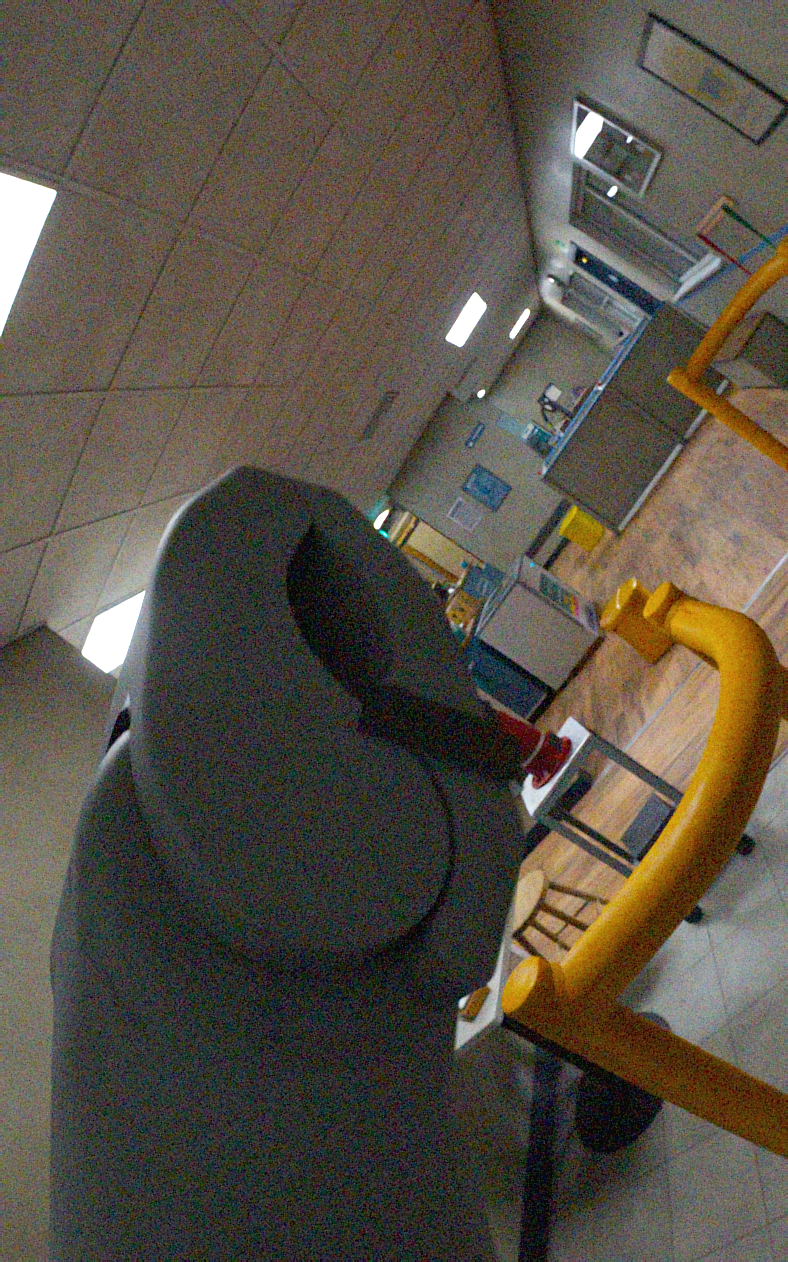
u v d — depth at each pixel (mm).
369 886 91
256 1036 81
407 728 113
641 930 717
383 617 135
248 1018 82
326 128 2336
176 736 93
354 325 4191
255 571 126
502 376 15678
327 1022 86
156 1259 61
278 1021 83
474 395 13040
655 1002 2105
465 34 2735
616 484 7095
